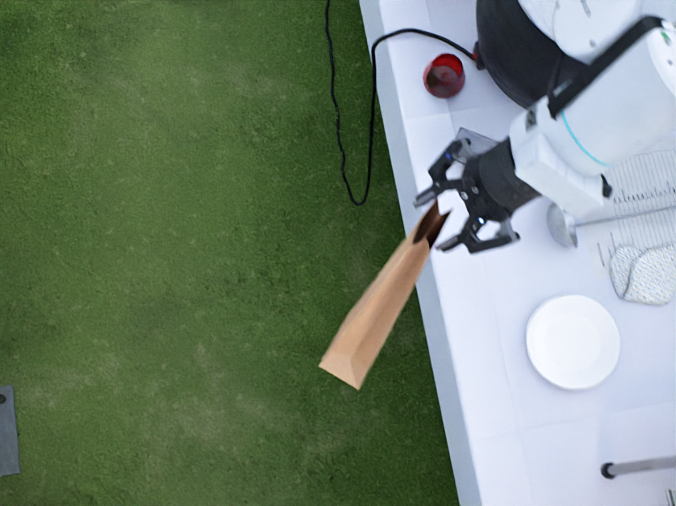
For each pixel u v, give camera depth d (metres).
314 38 2.398
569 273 1.475
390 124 1.690
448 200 1.499
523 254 1.481
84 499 2.101
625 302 1.466
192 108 2.341
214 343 2.196
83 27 2.385
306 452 2.140
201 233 2.262
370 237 2.270
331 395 2.174
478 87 1.550
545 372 1.419
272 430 2.150
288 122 2.339
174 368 2.179
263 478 2.123
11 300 2.208
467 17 1.581
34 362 2.174
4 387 2.153
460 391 1.426
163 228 2.262
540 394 1.426
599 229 1.494
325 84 2.367
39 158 2.298
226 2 2.417
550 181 0.949
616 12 0.910
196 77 2.362
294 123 2.339
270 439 2.145
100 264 2.236
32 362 2.174
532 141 0.949
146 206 2.275
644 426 1.418
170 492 2.110
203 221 2.269
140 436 2.139
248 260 2.248
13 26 2.384
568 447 1.408
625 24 0.909
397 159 1.675
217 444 2.139
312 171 2.309
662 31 0.871
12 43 2.372
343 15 2.417
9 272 2.225
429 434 2.157
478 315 1.454
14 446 2.121
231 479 2.120
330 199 2.292
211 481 2.118
